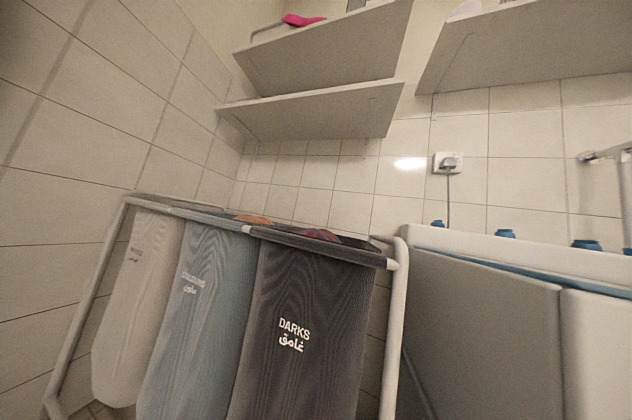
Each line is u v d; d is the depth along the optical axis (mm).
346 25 551
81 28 377
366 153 662
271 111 624
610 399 94
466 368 185
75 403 452
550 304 119
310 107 563
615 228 400
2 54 302
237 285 309
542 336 120
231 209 871
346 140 714
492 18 399
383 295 542
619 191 376
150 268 398
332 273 233
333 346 219
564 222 432
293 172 779
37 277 369
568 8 362
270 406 233
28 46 323
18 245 342
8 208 327
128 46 451
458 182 535
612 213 407
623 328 98
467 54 480
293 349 238
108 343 379
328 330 222
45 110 350
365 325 233
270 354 247
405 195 583
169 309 340
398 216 577
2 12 297
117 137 456
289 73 773
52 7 341
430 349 260
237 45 794
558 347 112
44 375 397
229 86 784
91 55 396
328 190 694
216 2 667
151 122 523
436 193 551
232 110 666
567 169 452
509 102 532
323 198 694
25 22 317
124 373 359
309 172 747
